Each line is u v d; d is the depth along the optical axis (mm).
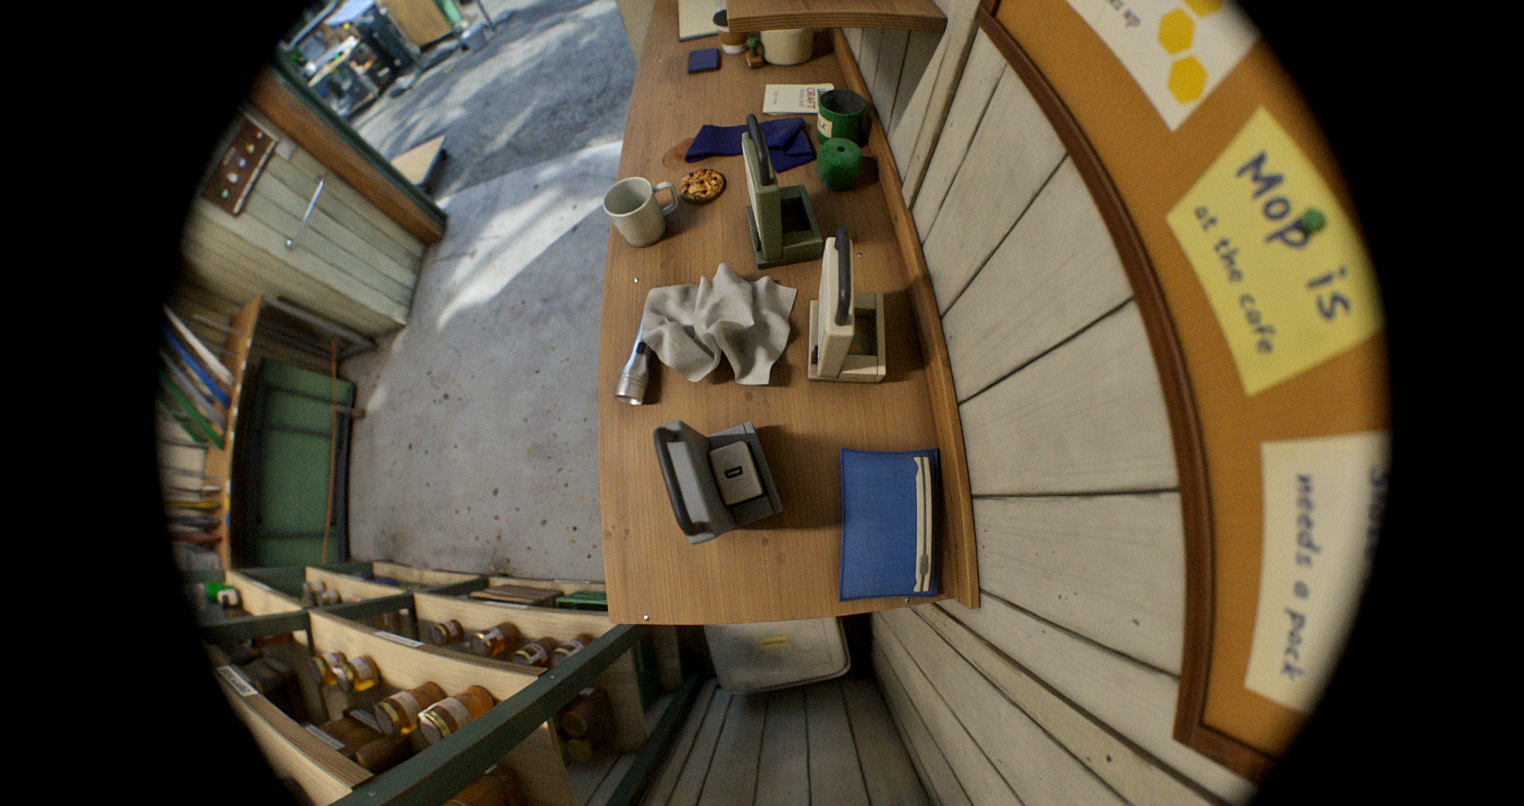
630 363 538
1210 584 118
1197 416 136
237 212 587
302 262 972
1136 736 153
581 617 867
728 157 658
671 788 643
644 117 702
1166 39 89
